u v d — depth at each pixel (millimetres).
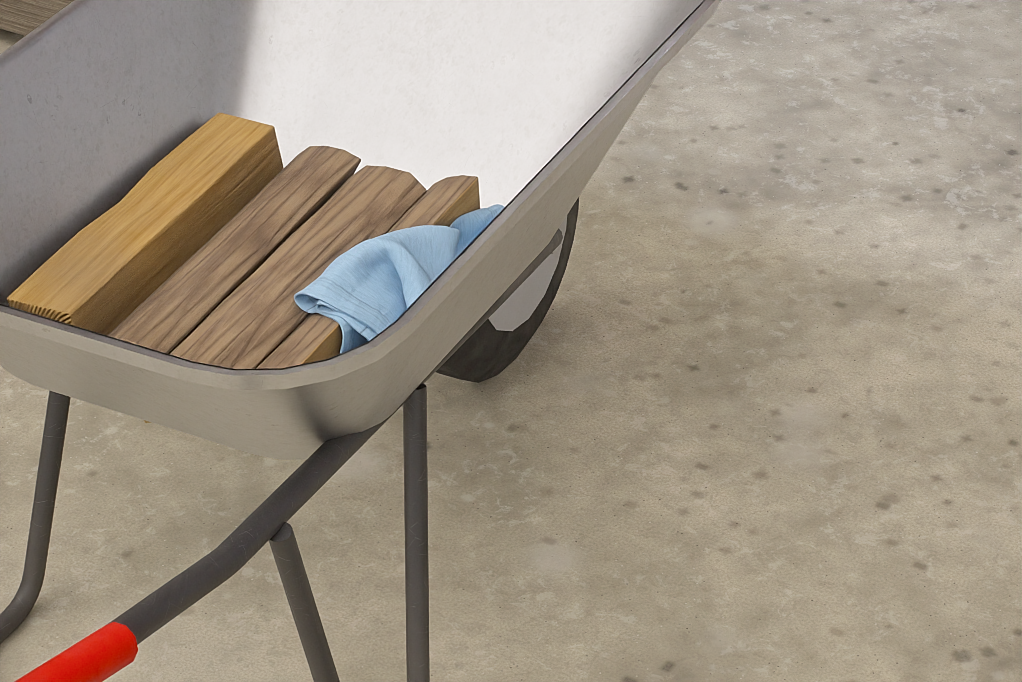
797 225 3157
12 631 2574
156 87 2585
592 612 2578
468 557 2655
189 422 2208
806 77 3460
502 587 2614
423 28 2660
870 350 2935
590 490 2740
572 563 2642
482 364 2830
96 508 2741
